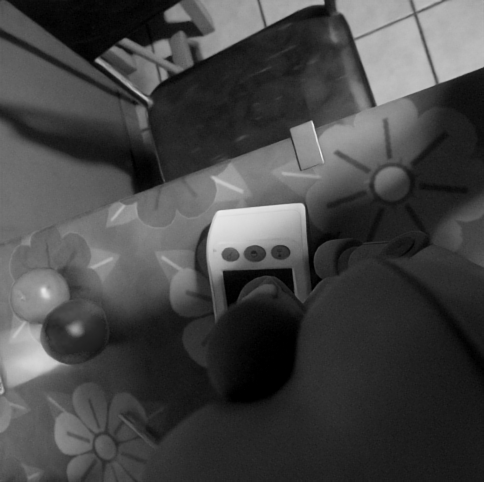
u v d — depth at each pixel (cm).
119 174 101.0
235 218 24.2
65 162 81.9
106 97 105.3
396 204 23.7
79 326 27.6
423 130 23.1
